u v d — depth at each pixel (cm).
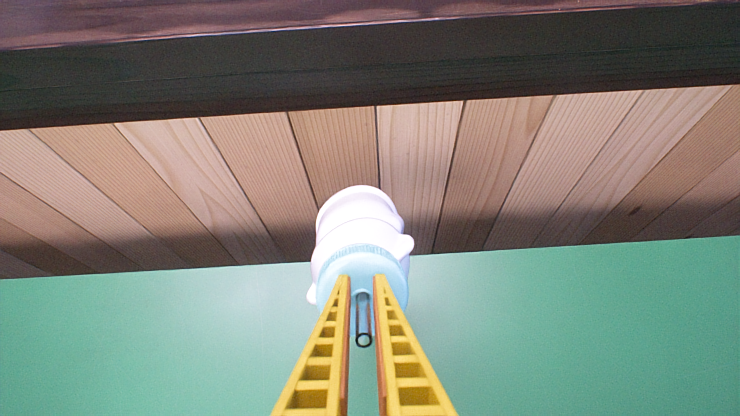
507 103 42.3
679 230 72.9
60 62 31.4
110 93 37.1
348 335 12.7
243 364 36.4
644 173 55.5
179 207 58.4
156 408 34.7
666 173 55.8
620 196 60.9
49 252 69.9
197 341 37.6
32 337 38.5
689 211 66.3
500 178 55.0
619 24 30.5
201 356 36.9
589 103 42.9
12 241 65.6
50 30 31.2
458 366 35.4
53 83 33.2
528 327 36.9
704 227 72.3
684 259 39.6
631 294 38.1
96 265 75.5
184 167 49.8
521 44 31.8
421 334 37.0
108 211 58.4
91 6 32.6
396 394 8.9
